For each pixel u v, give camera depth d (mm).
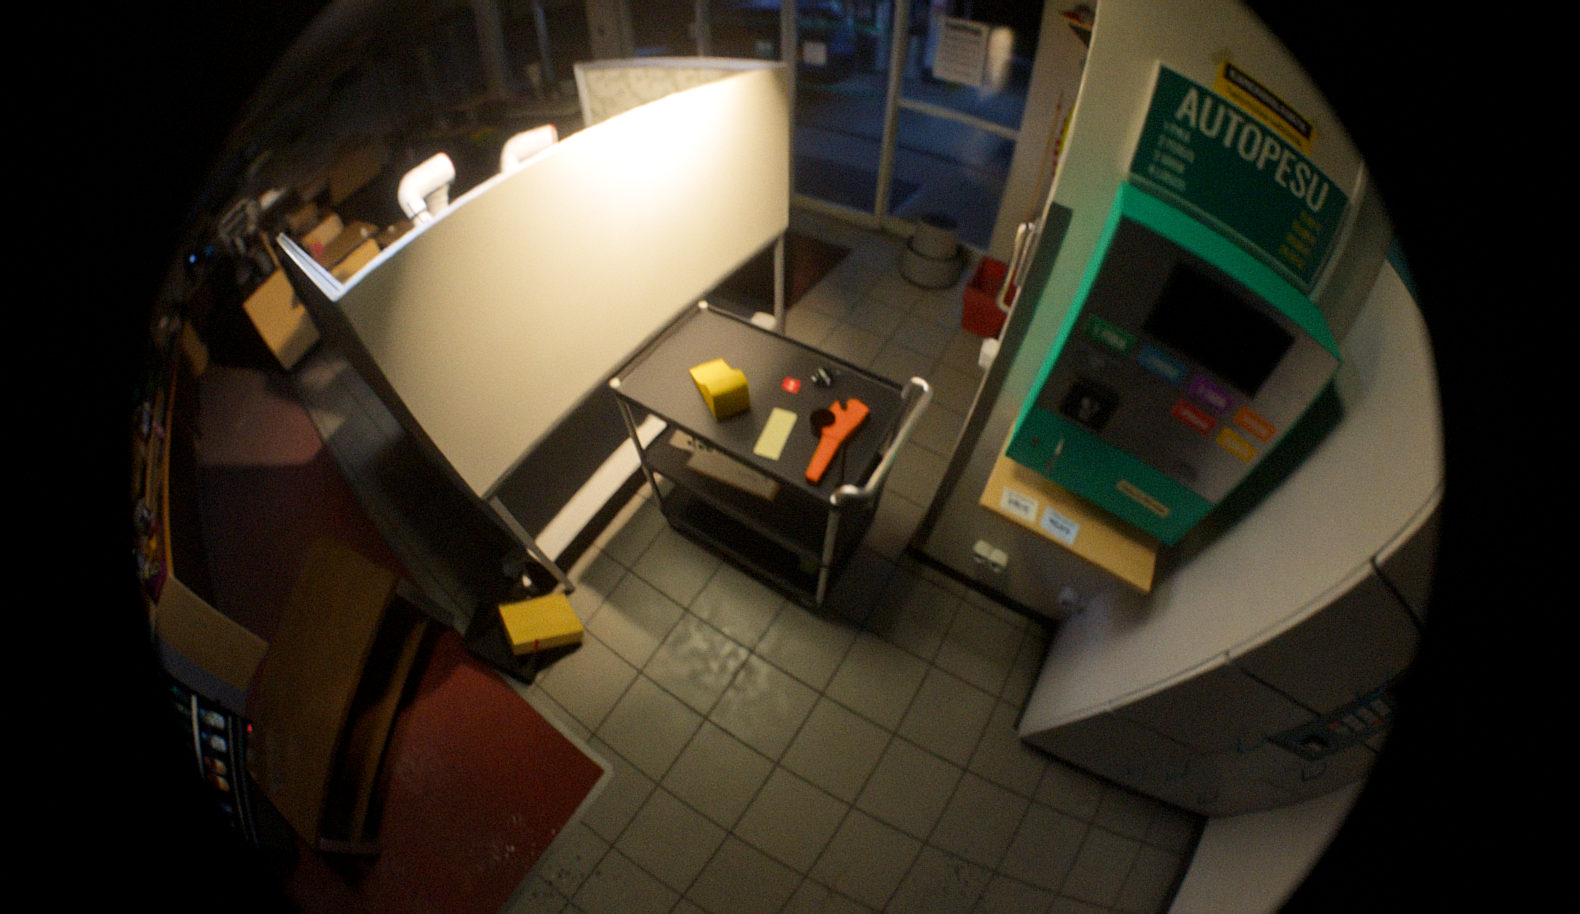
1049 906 1185
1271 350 523
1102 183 683
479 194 835
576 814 1421
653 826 1421
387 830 1242
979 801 1458
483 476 1230
